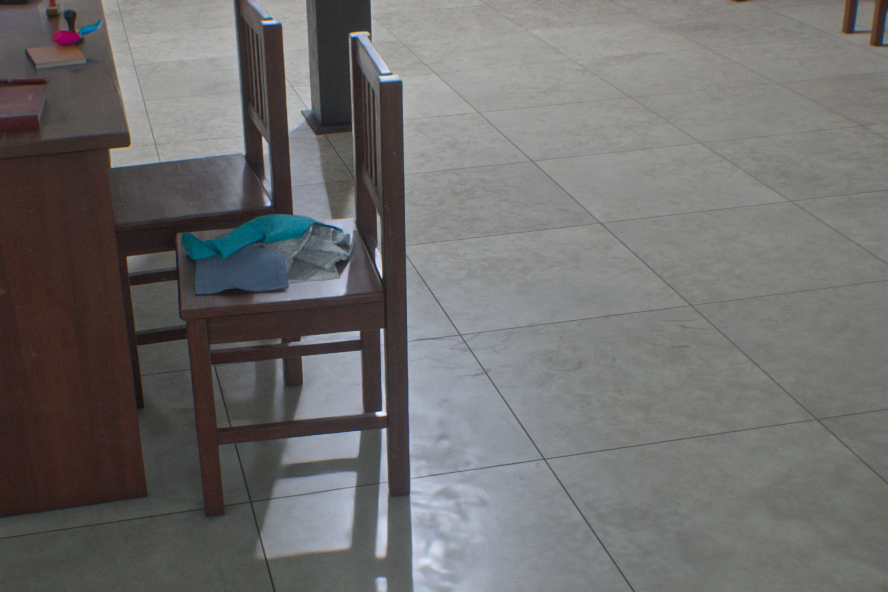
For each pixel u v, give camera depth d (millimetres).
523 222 3843
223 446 2748
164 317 3343
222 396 2947
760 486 2529
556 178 4180
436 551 2379
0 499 2517
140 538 2454
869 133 4465
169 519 2508
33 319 2377
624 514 2461
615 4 6458
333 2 4574
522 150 4450
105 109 2382
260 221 2547
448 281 3477
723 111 4764
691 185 4071
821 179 4072
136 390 2887
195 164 3049
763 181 4077
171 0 6987
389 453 2506
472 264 3574
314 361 3086
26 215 2294
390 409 2461
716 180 4102
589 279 3451
